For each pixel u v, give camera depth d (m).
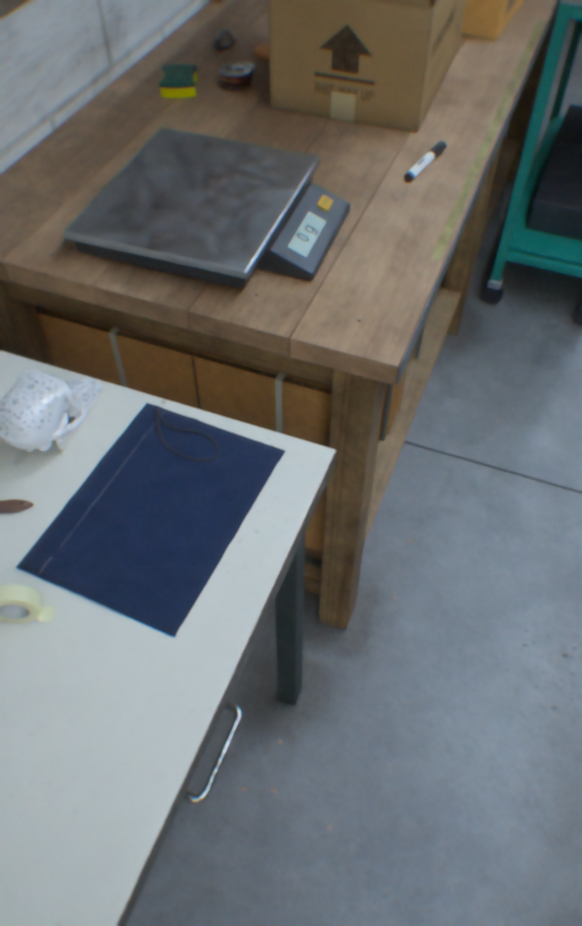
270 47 1.389
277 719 1.584
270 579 0.890
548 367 2.273
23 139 1.365
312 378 1.166
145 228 1.125
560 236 2.332
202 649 0.833
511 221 2.221
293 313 1.080
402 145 1.394
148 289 1.115
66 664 0.822
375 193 1.283
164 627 0.849
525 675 1.647
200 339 1.197
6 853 0.702
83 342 1.419
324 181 1.308
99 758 0.758
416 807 1.473
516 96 1.519
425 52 1.304
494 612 1.746
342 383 1.125
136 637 0.842
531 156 2.060
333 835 1.441
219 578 0.891
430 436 2.094
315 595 1.773
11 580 0.889
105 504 0.959
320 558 1.659
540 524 1.904
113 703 0.794
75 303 1.246
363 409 1.150
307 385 1.284
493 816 1.463
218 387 1.367
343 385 1.127
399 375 1.022
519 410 2.158
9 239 1.195
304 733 1.566
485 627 1.721
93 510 0.951
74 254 1.170
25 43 1.299
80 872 0.692
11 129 1.325
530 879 1.393
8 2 1.236
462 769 1.520
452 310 2.184
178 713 0.787
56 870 0.693
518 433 2.102
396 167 1.338
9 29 1.255
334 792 1.491
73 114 1.463
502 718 1.586
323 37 1.344
